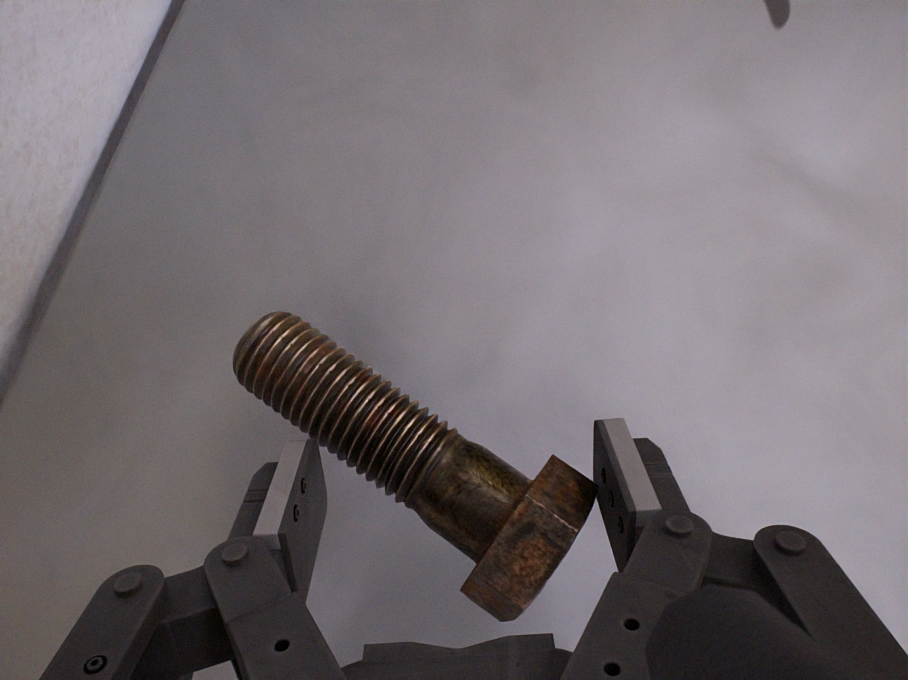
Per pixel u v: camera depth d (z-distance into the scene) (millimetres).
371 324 255
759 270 261
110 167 266
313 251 260
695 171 268
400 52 277
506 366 252
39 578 235
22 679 229
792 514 243
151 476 243
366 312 255
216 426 246
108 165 286
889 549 241
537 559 158
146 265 258
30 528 239
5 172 232
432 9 281
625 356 254
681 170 268
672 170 268
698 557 128
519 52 277
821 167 270
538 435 247
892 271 262
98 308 254
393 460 172
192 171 265
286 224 262
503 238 262
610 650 106
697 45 279
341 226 262
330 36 278
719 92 275
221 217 262
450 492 168
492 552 159
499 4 282
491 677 110
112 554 237
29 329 269
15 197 240
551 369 252
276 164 266
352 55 276
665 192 267
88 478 242
